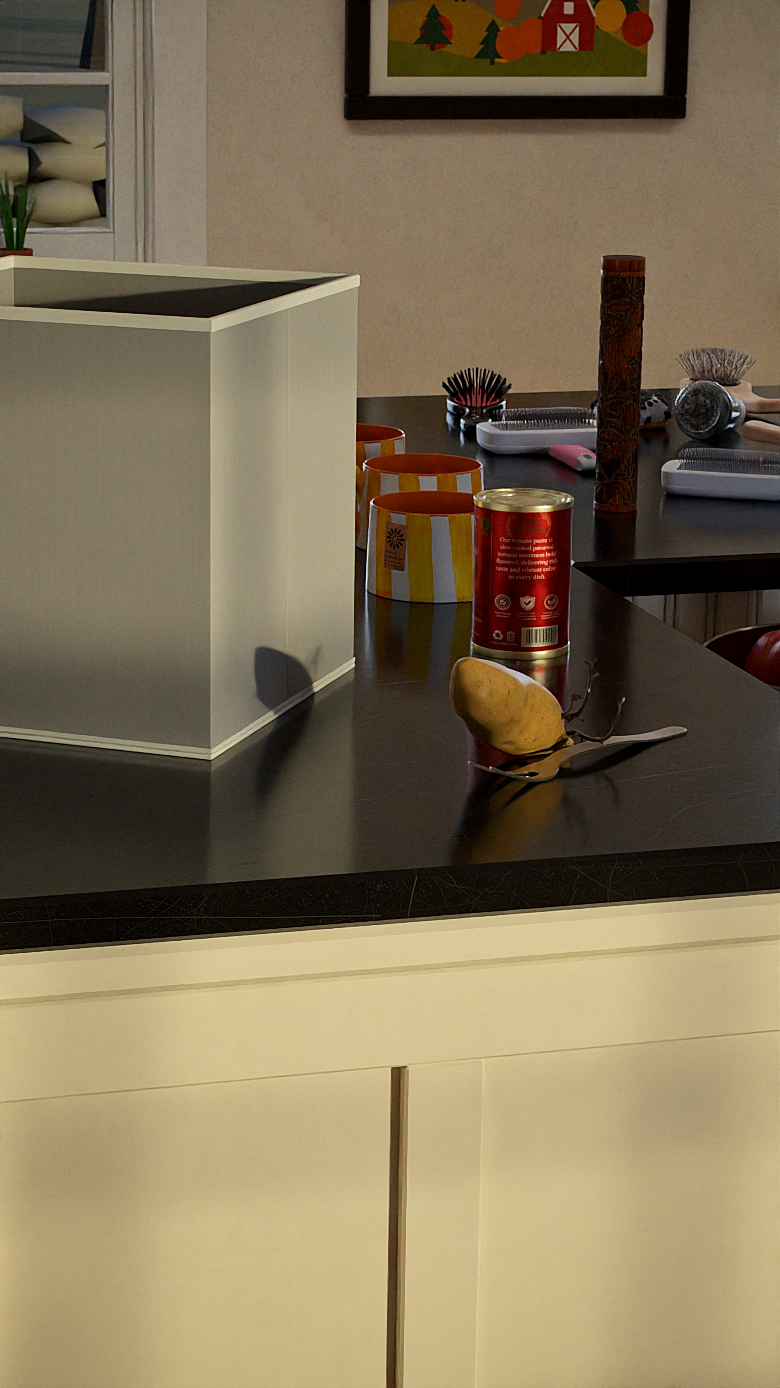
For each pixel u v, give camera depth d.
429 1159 1.779
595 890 1.751
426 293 5.327
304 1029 1.736
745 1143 1.849
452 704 1.886
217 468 1.895
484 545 2.198
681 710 2.072
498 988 1.765
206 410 1.878
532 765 1.920
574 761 1.943
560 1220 1.826
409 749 1.965
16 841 1.758
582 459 2.946
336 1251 1.789
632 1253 1.846
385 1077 1.771
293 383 2.007
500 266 5.353
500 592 2.197
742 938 1.789
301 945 1.710
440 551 2.373
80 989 1.679
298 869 1.715
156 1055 1.715
